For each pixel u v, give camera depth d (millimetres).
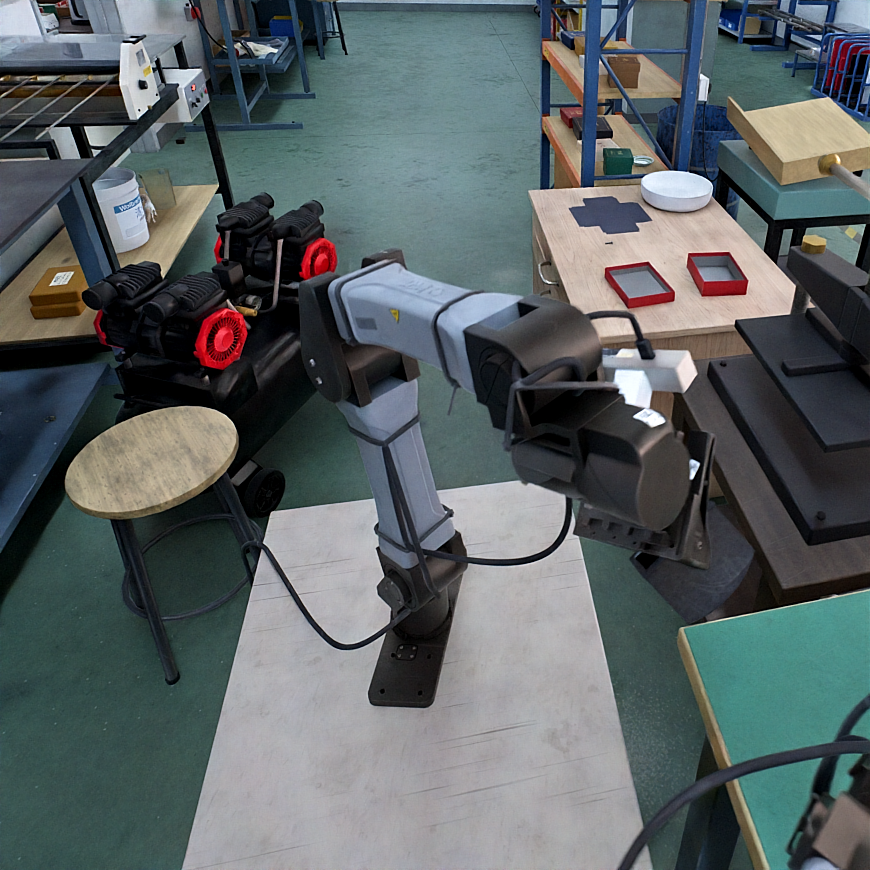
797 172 2221
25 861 1223
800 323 1322
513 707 736
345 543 904
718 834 851
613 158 2622
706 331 1683
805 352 1239
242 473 1857
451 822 644
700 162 3236
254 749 690
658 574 577
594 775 683
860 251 2485
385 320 548
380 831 636
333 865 613
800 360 1183
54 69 2389
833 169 1207
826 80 6293
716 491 2012
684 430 1467
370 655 777
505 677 763
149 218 2921
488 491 992
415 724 717
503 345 437
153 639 1580
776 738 681
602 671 773
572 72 2665
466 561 655
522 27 8228
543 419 456
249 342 1882
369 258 611
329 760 684
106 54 2660
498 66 6483
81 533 1817
